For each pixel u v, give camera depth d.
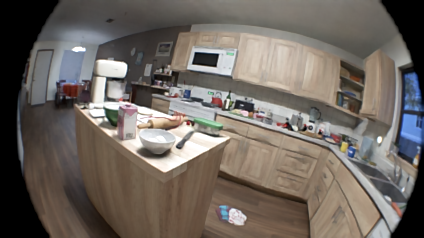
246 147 1.969
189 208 0.698
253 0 1.469
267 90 2.374
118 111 0.550
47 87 2.678
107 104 0.676
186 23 2.691
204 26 2.638
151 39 3.193
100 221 0.826
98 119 0.677
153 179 0.467
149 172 0.458
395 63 0.621
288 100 2.264
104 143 0.592
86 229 0.646
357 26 0.937
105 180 0.656
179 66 2.562
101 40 3.858
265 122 1.851
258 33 2.287
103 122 0.660
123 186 0.567
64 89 2.975
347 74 1.619
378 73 0.830
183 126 0.957
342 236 0.542
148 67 3.283
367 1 0.418
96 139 0.635
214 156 0.817
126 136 0.554
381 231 0.207
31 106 1.825
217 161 0.888
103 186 0.691
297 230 1.266
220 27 2.523
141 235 0.602
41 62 1.920
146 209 0.519
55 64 2.747
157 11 2.099
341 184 0.938
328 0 0.853
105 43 4.238
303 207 1.705
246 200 1.776
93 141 0.661
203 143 0.747
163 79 3.130
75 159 1.407
